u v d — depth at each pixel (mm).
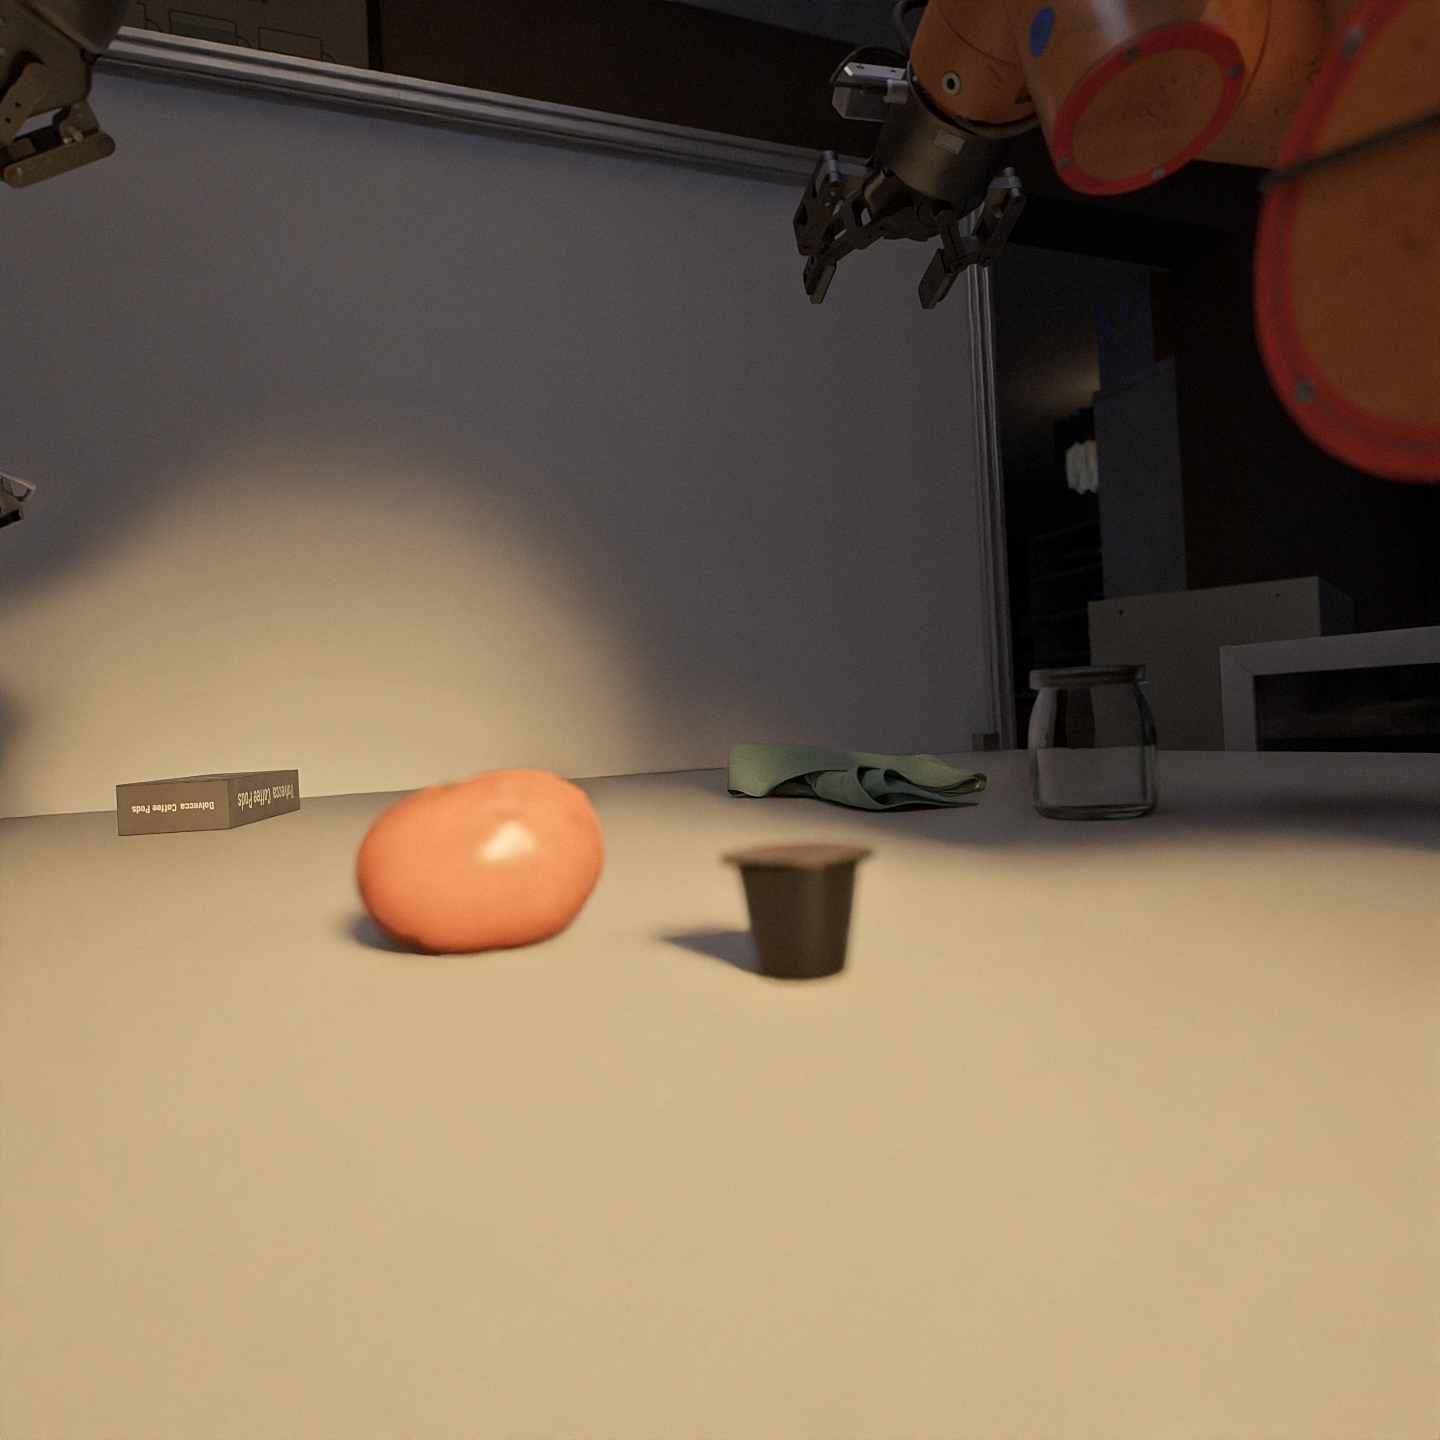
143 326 1100
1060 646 7164
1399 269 215
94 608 1077
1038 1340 94
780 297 1383
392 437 1192
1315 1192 120
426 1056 188
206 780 743
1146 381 3041
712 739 1331
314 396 1162
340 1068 184
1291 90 435
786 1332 98
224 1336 102
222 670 1120
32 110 510
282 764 1140
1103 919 277
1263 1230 112
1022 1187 125
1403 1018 181
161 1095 174
